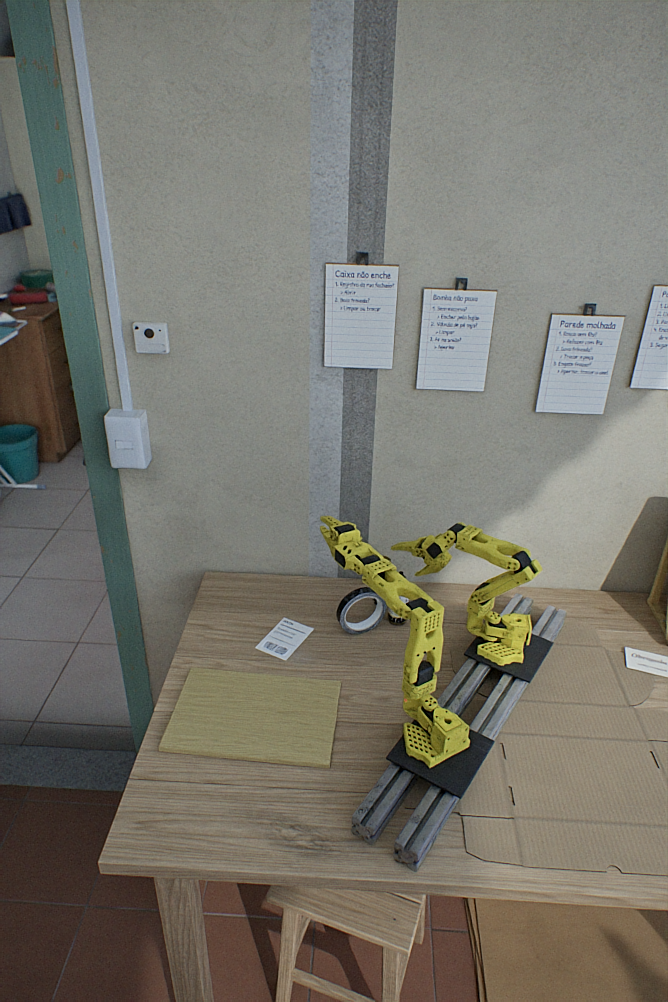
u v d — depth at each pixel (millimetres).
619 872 1042
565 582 1661
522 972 1694
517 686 1313
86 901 1836
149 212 1299
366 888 1034
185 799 1134
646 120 1184
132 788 1150
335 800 1139
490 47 1144
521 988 1663
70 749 2263
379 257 1317
